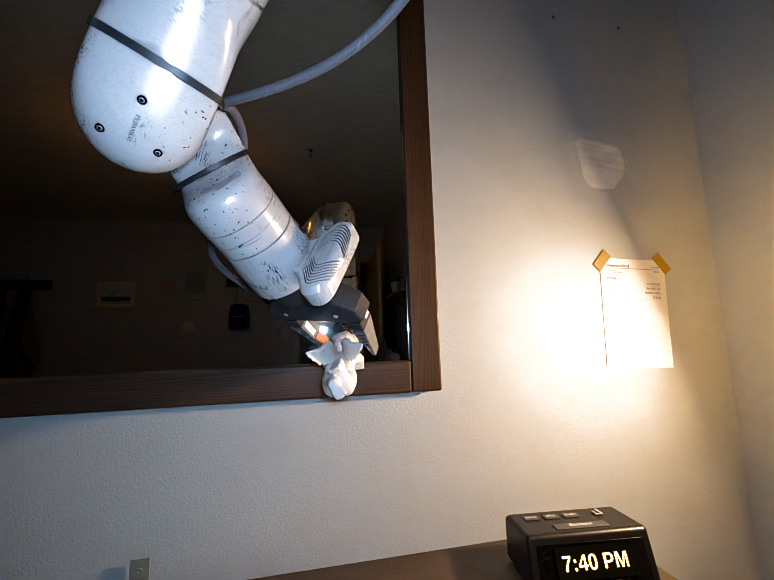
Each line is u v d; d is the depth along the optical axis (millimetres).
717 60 736
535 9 736
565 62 734
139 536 486
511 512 591
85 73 190
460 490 579
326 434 550
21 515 464
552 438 622
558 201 687
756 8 671
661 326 695
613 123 738
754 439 677
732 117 710
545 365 637
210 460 515
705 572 647
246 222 281
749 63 682
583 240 687
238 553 507
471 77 685
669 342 693
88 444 488
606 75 750
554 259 669
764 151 660
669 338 695
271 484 526
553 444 621
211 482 512
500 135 681
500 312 634
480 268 637
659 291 704
